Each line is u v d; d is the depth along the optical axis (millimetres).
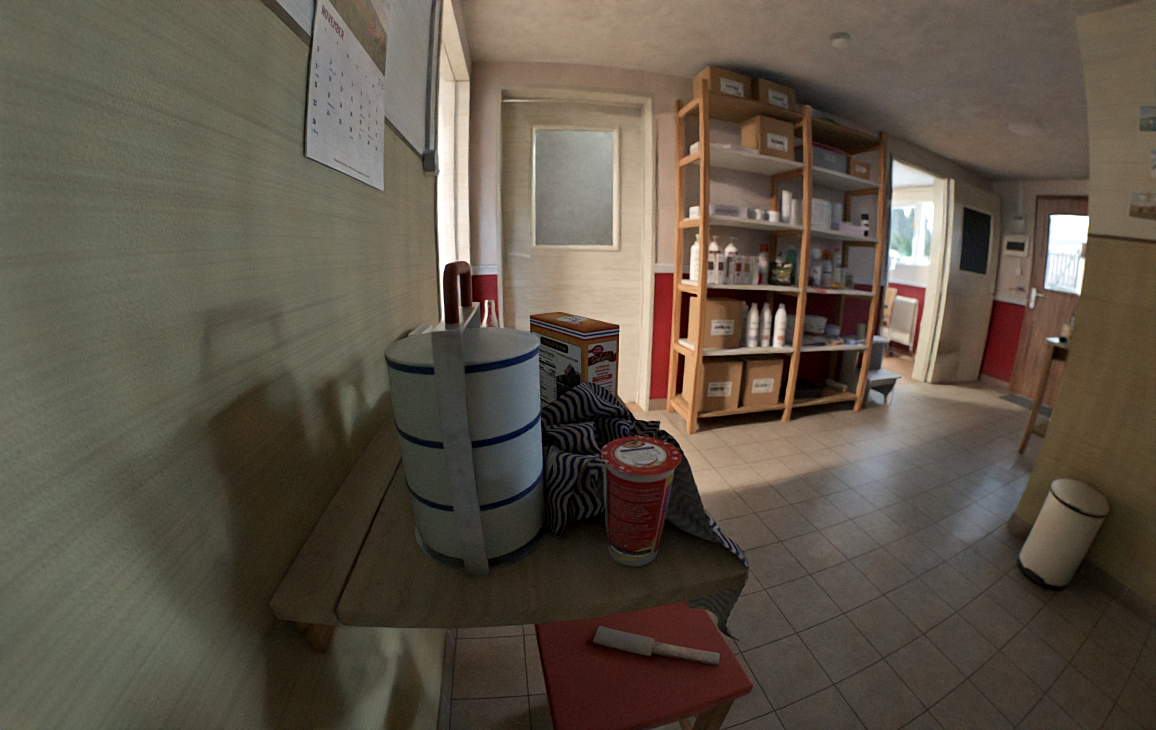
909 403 2612
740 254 2461
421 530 348
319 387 421
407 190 818
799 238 2500
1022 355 2579
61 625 74
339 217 472
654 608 609
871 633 857
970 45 991
